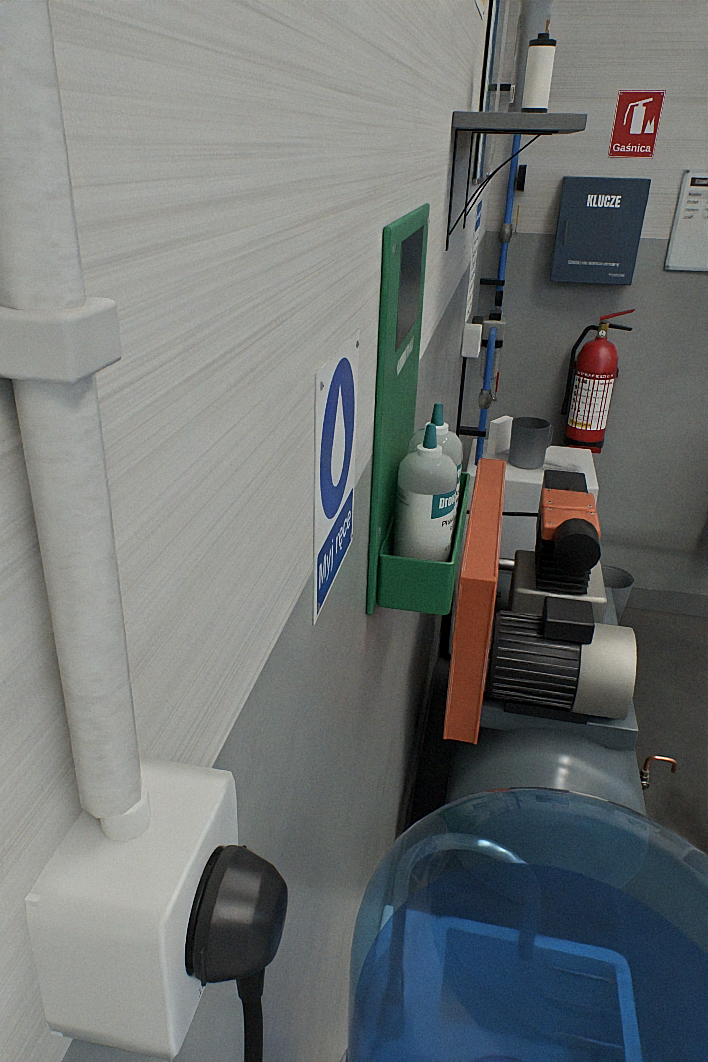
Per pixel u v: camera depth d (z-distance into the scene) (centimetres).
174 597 32.6
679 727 272.4
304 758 64.3
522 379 310.1
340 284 57.1
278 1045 67.7
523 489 266.1
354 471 71.0
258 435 41.6
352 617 81.0
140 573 29.1
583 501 194.4
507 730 178.3
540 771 167.3
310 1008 83.4
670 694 288.6
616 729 172.3
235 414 37.5
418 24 78.9
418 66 82.0
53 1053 27.0
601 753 172.1
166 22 26.4
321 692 68.5
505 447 288.8
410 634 160.1
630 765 177.6
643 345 295.9
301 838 67.1
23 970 24.3
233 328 35.9
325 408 56.1
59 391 19.0
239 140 34.1
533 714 173.8
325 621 66.5
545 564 187.4
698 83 258.7
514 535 274.0
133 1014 25.1
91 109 22.5
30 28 16.1
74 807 26.2
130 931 23.5
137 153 25.4
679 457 311.0
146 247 26.7
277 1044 67.2
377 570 90.3
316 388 52.8
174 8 26.9
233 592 40.4
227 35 31.6
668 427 306.9
